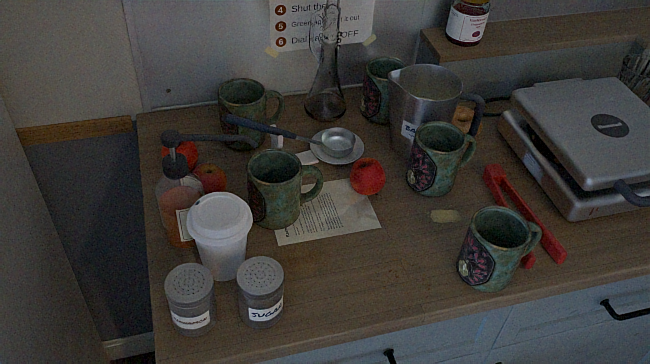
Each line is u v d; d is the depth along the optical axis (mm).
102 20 1017
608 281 951
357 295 879
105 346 1683
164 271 891
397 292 887
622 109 1054
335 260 924
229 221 808
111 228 1373
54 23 998
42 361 1004
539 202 1043
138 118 1151
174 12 1039
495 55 1173
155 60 1094
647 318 1153
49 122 1130
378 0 1135
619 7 1318
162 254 914
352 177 1008
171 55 1096
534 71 1243
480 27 1138
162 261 904
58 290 1193
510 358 1103
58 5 978
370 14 1151
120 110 1154
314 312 853
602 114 1039
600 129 1007
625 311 1097
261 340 816
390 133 1121
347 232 966
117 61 1079
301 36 1143
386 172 1077
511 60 1203
